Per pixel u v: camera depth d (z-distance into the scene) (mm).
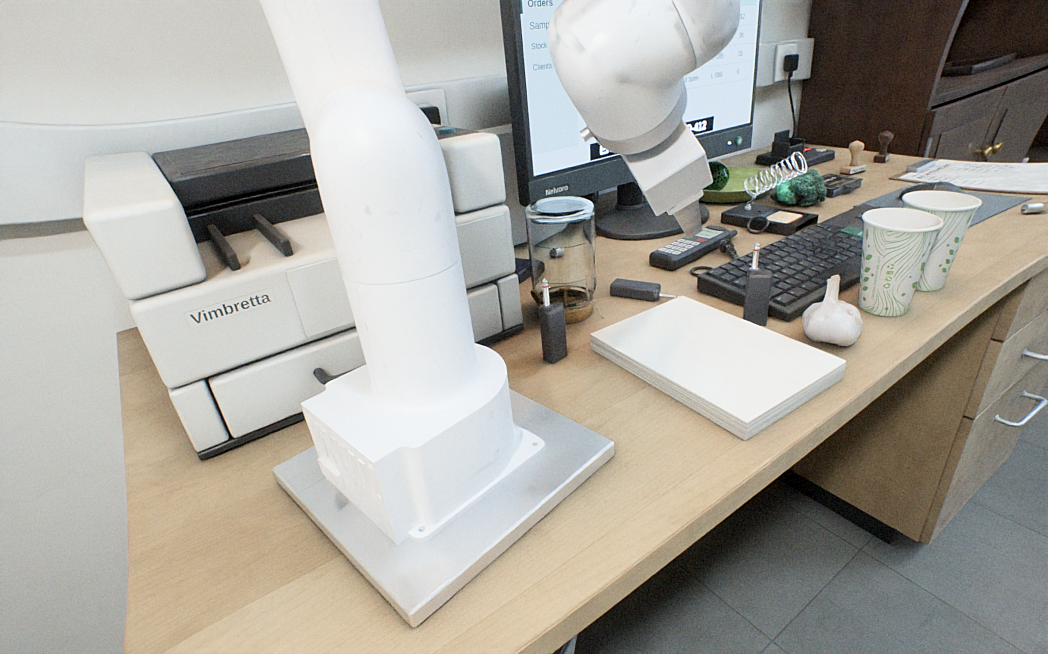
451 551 377
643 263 849
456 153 551
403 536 386
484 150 568
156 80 720
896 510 1179
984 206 951
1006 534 1243
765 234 917
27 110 676
